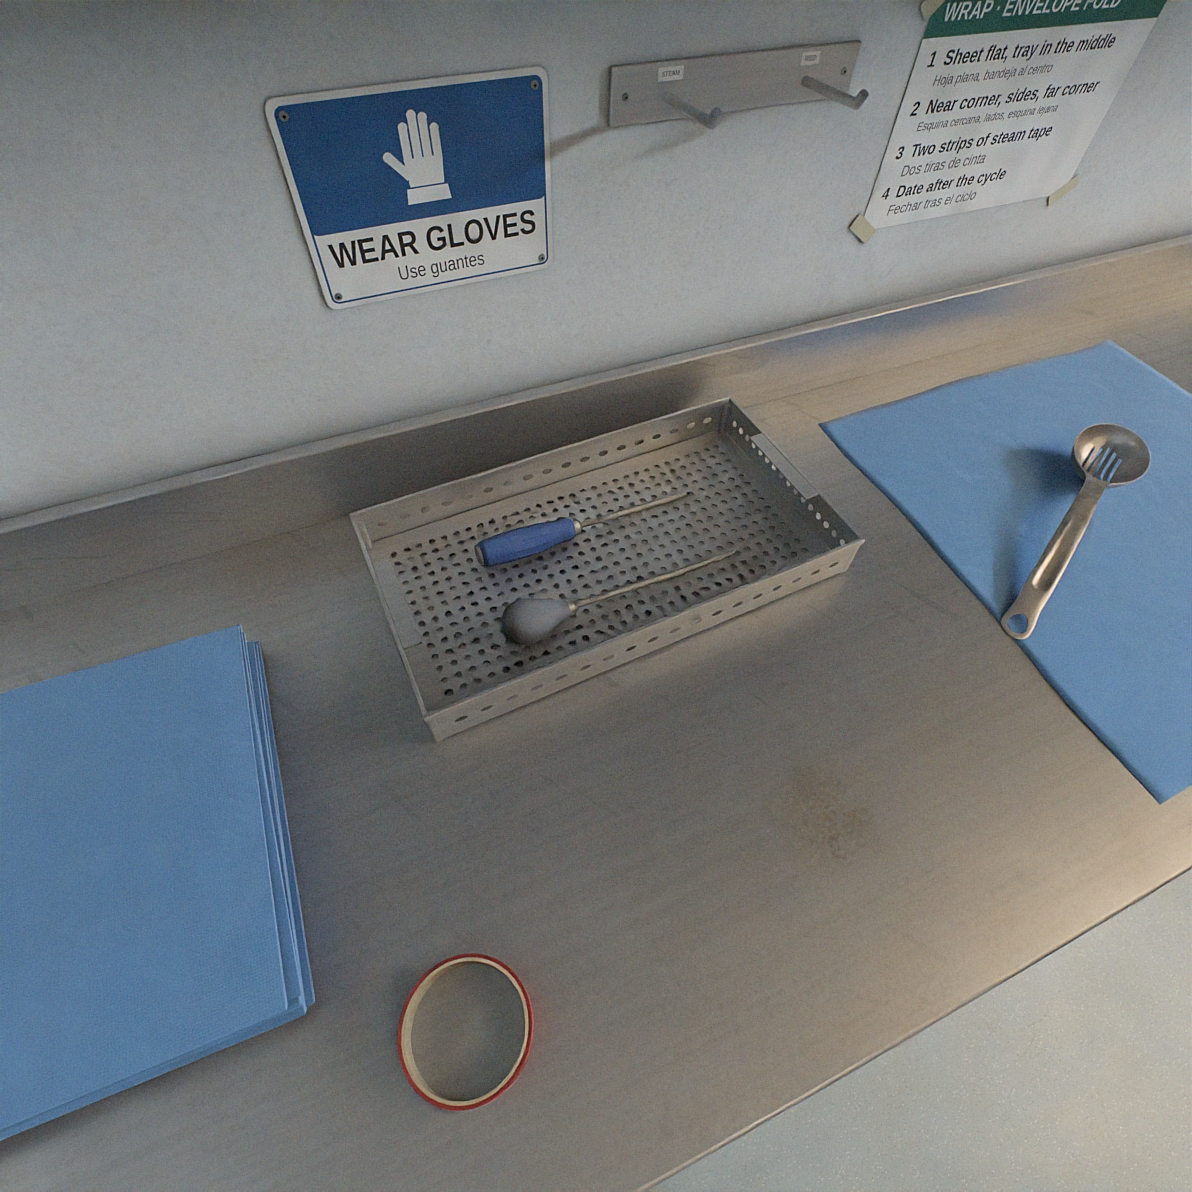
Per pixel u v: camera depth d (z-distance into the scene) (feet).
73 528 1.881
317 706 1.839
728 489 2.355
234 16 1.280
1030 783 1.756
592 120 1.688
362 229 1.664
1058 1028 3.983
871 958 1.504
